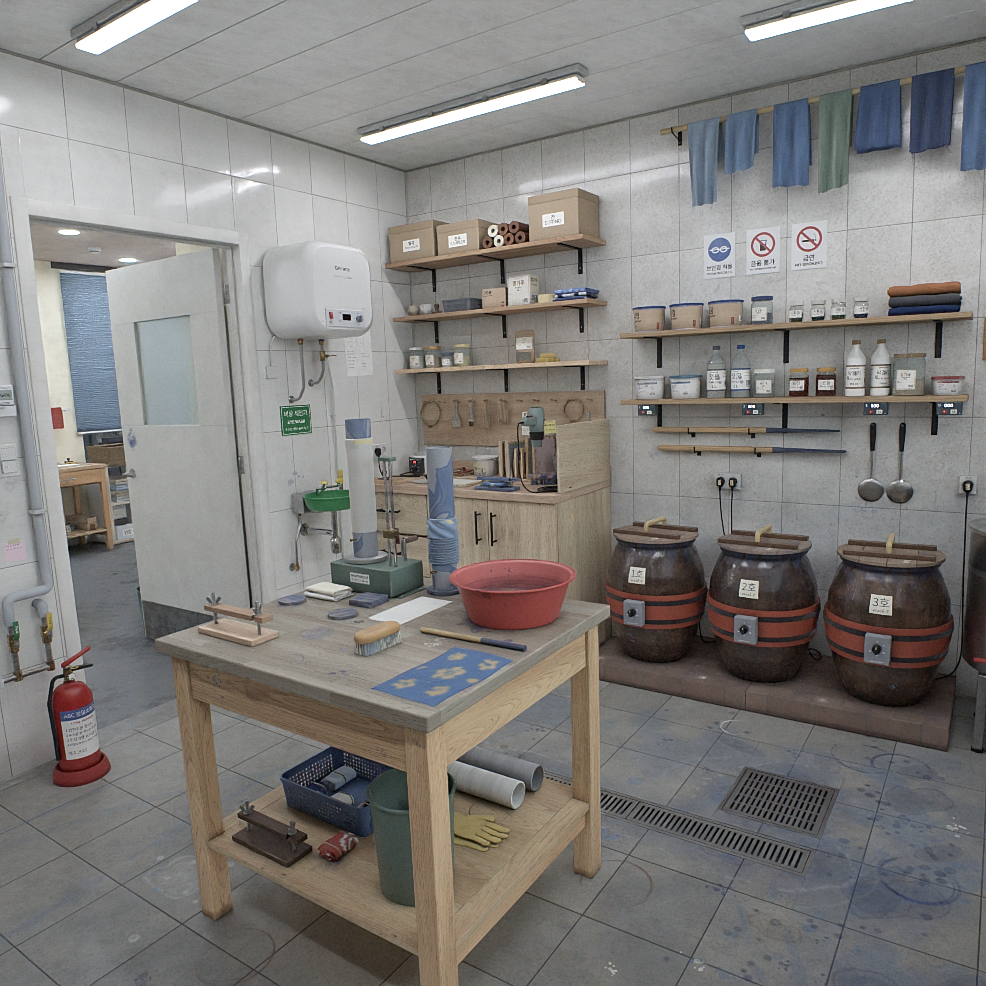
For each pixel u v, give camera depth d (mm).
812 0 2475
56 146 2796
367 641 1731
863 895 2011
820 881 2076
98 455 7050
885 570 2835
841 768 2667
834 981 1726
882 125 2950
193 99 3183
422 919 1538
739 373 3396
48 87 2757
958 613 3164
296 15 2493
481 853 1887
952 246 2978
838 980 1728
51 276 6859
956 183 2937
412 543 4038
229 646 1834
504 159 4055
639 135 3623
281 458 3792
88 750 2764
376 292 4291
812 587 3128
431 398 4560
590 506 3807
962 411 2894
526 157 3980
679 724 3062
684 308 3455
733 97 3356
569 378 4036
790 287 3347
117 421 7441
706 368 3615
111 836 2411
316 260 3451
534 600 1849
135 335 3981
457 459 4540
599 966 1808
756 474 3557
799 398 3200
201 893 2023
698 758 2784
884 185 3079
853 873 2102
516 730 3067
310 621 2009
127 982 1798
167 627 4221
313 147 3840
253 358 3604
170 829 2443
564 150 3853
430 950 1539
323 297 3500
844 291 3226
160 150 3147
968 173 2910
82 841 2386
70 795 2667
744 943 1860
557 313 4018
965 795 2457
